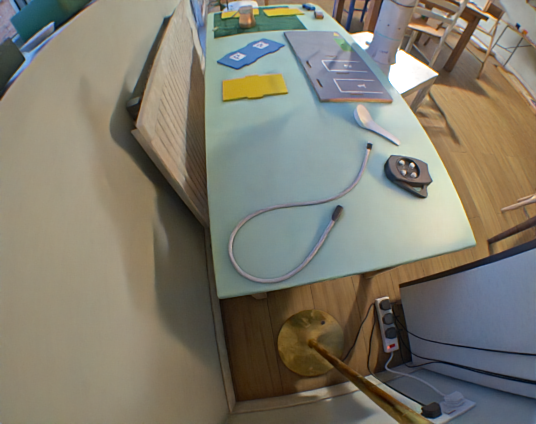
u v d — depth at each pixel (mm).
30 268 149
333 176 436
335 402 671
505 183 1074
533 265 276
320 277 383
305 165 444
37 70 126
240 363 858
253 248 400
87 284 234
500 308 371
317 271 386
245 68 549
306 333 866
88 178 253
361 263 388
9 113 107
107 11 219
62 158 199
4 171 115
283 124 477
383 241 398
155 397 320
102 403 200
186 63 584
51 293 172
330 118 481
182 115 520
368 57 573
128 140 368
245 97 504
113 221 312
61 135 192
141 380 299
